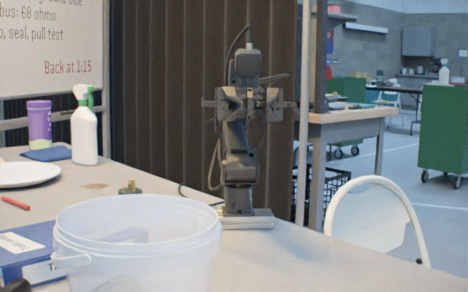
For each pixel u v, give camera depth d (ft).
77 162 5.650
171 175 10.136
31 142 6.508
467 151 13.883
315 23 7.827
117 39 11.354
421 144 14.669
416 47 38.574
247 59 2.973
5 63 7.177
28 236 3.008
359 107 8.844
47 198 4.226
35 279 2.514
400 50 39.776
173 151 10.052
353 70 35.530
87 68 9.190
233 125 4.047
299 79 8.206
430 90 14.259
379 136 9.352
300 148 7.474
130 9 10.848
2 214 3.719
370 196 4.495
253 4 7.893
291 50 7.602
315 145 8.202
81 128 5.540
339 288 2.603
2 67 7.125
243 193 3.532
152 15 10.056
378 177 4.509
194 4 9.132
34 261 2.501
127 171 5.365
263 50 8.007
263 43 7.989
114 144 11.786
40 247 2.726
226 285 2.648
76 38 8.787
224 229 3.565
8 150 6.432
